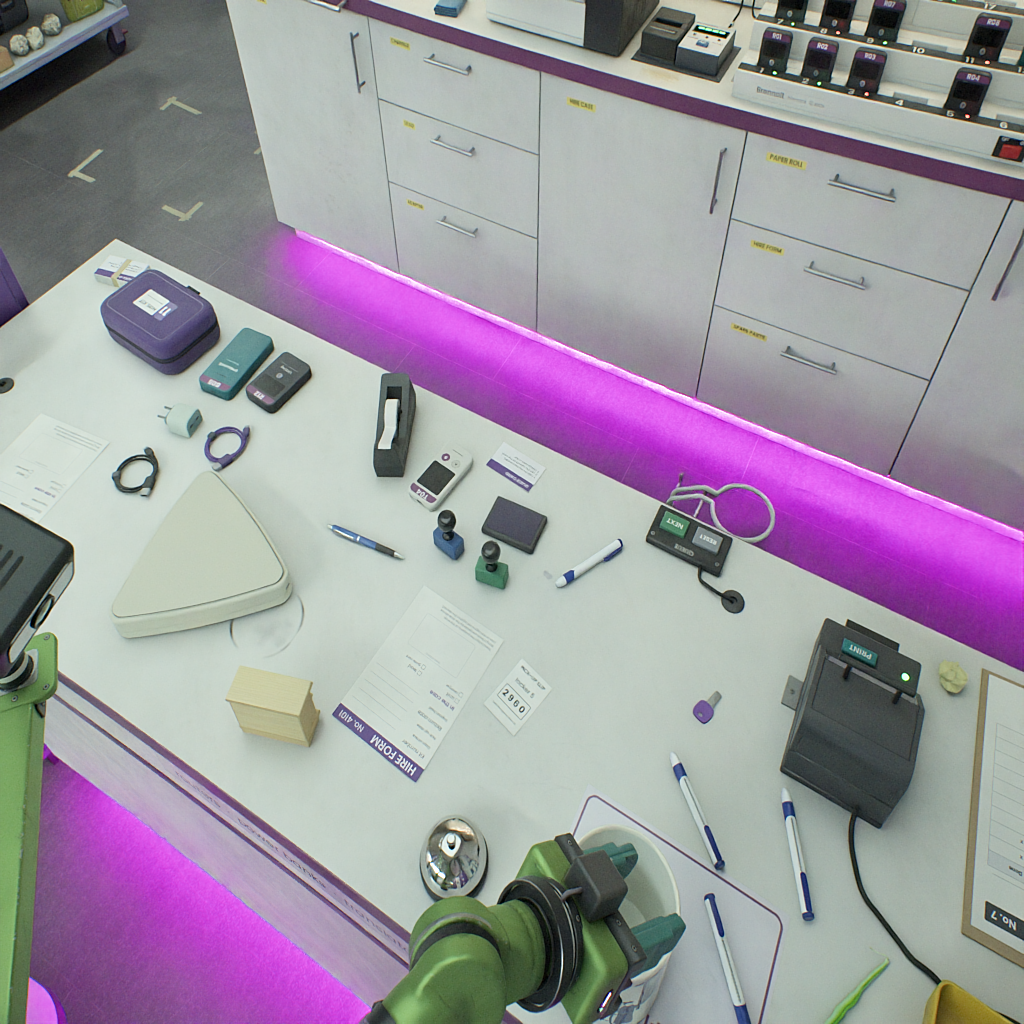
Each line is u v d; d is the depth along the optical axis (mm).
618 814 994
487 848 964
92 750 1608
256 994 1746
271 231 3332
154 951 1800
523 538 1221
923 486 2334
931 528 2405
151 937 1816
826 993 886
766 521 2431
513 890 586
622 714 1068
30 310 1567
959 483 2271
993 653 2171
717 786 1012
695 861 962
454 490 1295
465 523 1256
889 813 953
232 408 1411
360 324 2993
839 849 969
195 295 1492
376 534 1247
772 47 1955
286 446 1357
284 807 1009
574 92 2200
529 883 570
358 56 2522
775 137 1982
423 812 1000
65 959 1800
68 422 1397
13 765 689
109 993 1759
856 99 1887
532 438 2646
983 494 2254
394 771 1031
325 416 1396
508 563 1211
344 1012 1721
